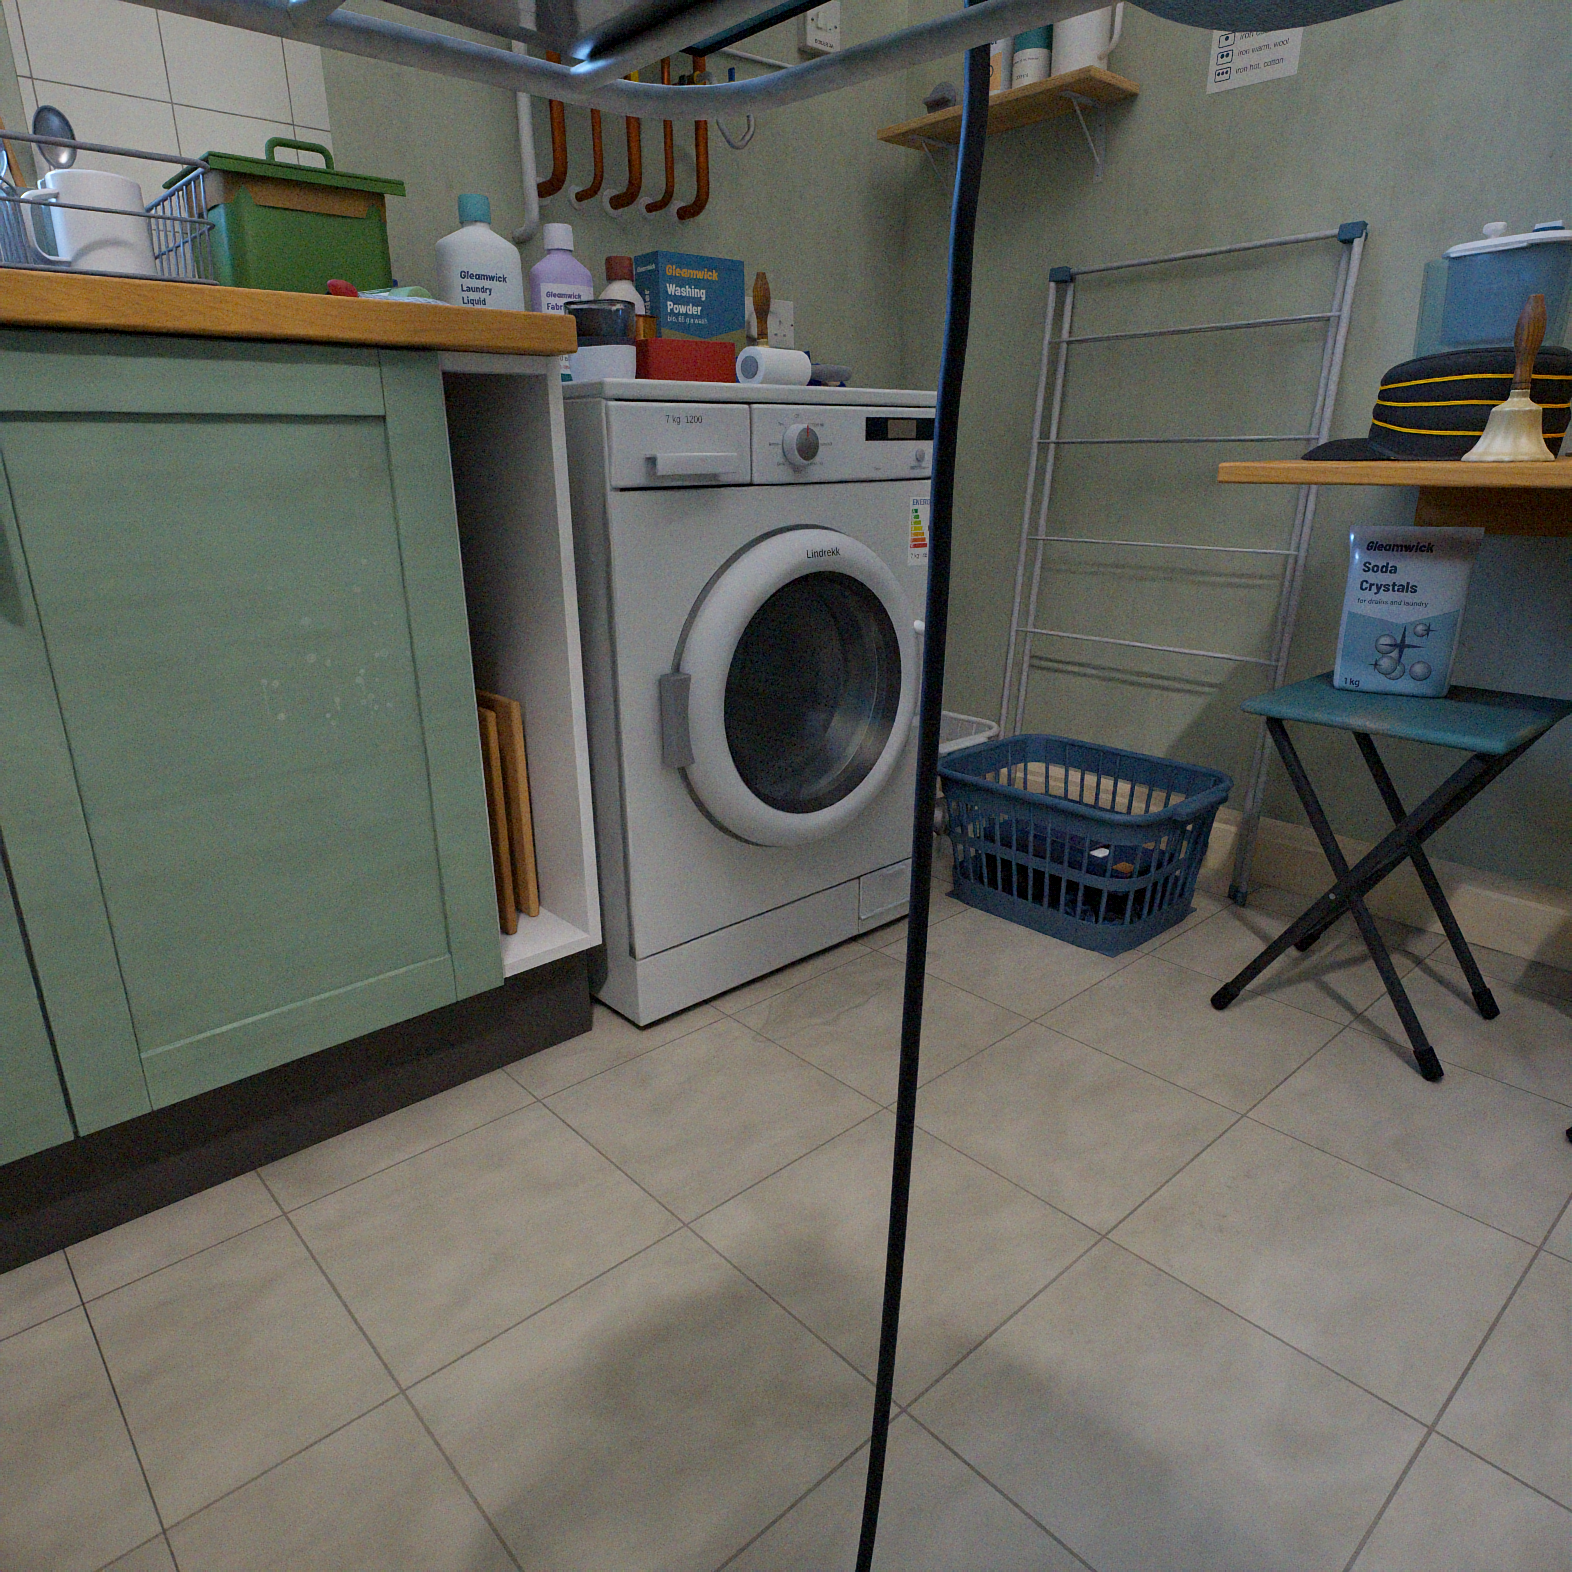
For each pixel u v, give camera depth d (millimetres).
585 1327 981
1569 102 1409
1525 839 1633
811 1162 1204
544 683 1333
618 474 1236
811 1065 1393
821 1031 1475
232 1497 824
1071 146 1932
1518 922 1652
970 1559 772
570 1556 777
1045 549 2156
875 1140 1241
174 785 1006
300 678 1061
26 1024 961
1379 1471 834
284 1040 1126
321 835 1111
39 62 1263
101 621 937
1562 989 1564
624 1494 823
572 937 1383
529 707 1376
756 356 1411
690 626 1370
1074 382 2029
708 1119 1283
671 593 1329
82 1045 996
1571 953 1607
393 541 1092
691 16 226
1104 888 1645
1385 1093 1319
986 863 1900
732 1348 956
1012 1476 834
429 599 1123
